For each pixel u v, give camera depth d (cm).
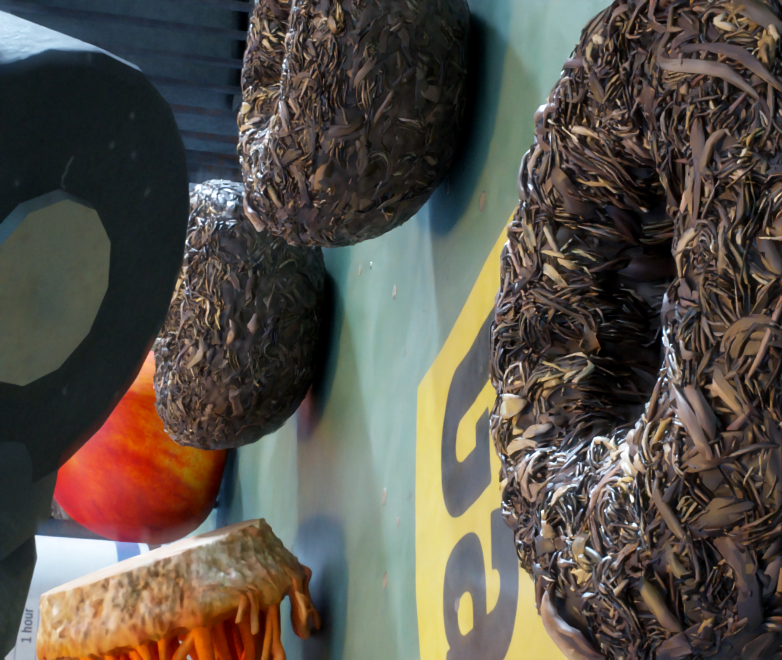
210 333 49.0
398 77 36.9
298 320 50.0
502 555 33.5
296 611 47.2
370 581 44.1
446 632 36.1
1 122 6.4
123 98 6.9
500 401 21.4
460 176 39.9
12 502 7.1
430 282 41.4
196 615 45.0
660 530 16.4
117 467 62.6
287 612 53.4
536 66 35.3
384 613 42.5
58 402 7.3
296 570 48.2
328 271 52.5
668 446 16.4
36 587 55.9
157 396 53.1
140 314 7.6
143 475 62.8
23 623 55.2
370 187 37.8
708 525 15.7
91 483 62.8
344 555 47.0
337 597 47.3
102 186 7.0
